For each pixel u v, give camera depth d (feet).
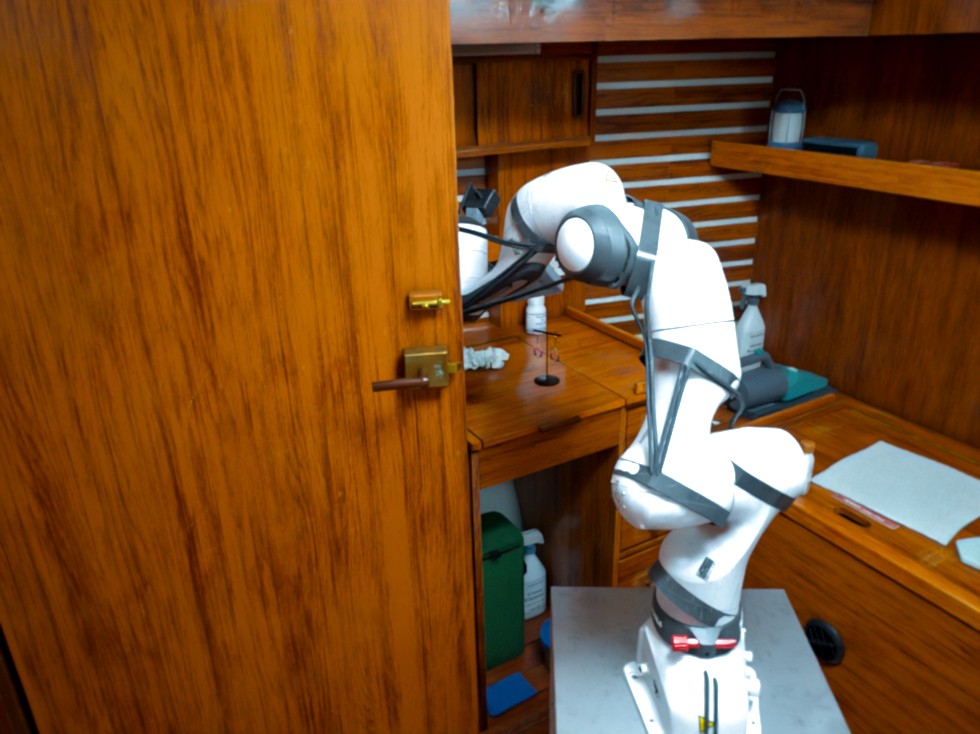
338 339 3.872
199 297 3.695
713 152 6.701
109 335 3.707
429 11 3.347
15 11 3.136
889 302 6.186
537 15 4.207
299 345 3.856
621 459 3.056
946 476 5.399
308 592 4.440
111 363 3.761
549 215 3.495
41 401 3.787
